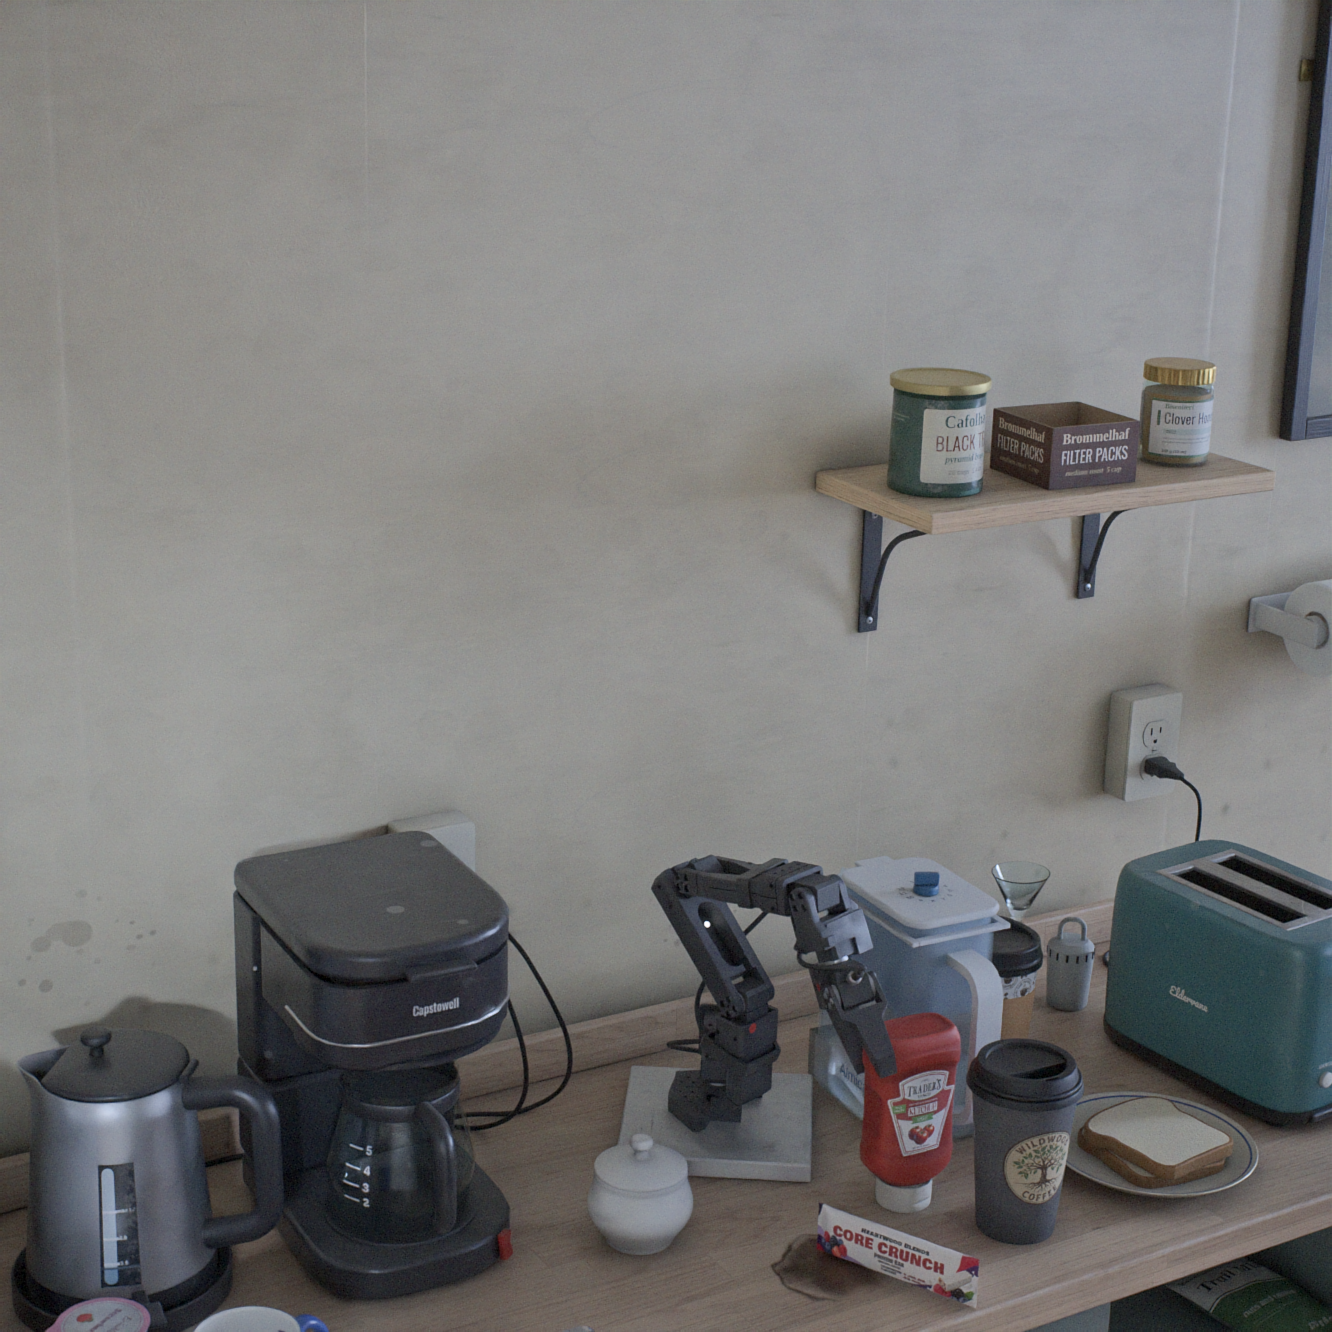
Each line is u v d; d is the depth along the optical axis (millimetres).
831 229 2238
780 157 2189
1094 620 2542
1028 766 2549
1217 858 2358
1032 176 2342
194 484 1983
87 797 2008
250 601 2037
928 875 2149
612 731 2263
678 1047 2226
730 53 2133
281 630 2059
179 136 1898
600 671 2238
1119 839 2648
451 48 1996
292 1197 1990
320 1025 1836
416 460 2082
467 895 1926
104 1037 1848
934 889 2147
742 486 2264
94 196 1876
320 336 2005
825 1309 1915
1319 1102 2217
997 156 2314
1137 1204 2084
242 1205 2045
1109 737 2593
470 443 2104
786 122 2182
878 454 2336
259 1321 1728
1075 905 2641
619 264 2133
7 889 1993
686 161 2140
